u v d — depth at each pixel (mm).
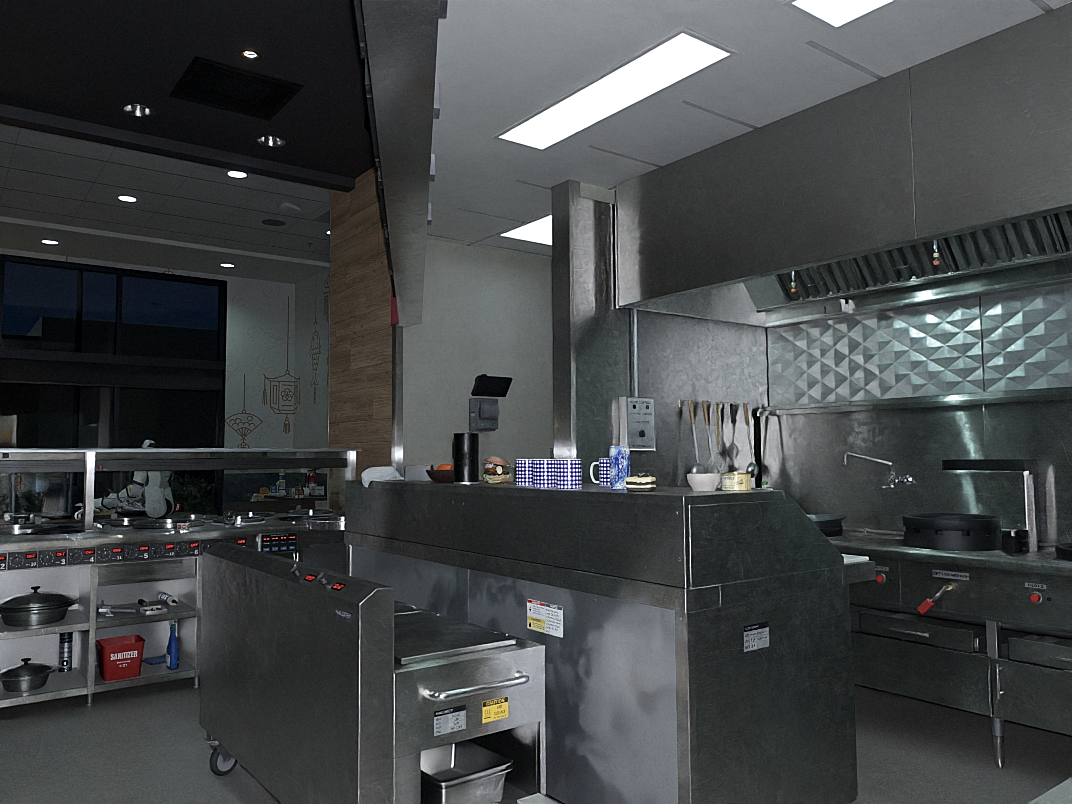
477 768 2520
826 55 3051
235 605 2922
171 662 4438
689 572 2145
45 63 4174
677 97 3400
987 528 3562
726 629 2219
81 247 8845
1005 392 4013
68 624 4106
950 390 4369
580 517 2485
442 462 5542
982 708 3265
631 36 2901
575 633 2503
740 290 5048
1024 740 3547
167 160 6420
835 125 3389
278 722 2534
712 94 3374
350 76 4343
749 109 3524
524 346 6017
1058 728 3045
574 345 4348
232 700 2912
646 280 4259
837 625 2527
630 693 2300
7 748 3547
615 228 4557
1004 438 4022
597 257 4483
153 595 4770
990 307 4218
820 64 3121
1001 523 3638
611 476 2567
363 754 2077
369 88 2170
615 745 2342
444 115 3561
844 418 4729
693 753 2113
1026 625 3137
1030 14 2776
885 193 3200
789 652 2377
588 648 2451
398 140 2212
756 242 3695
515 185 4490
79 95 4545
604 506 2399
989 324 4217
